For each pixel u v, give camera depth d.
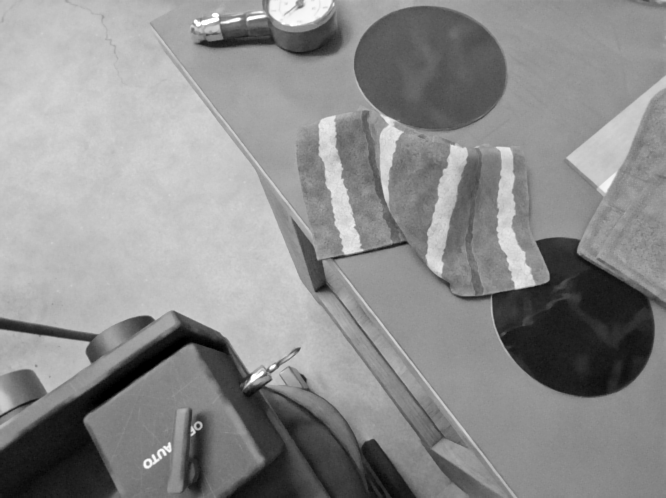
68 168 1.310
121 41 1.469
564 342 0.289
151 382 0.301
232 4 0.389
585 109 0.349
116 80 1.416
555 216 0.319
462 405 0.276
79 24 1.495
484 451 0.267
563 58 0.366
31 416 0.276
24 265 1.209
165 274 1.198
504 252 0.304
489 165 0.298
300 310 1.162
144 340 0.291
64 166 1.312
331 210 0.317
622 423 0.272
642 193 0.307
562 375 0.282
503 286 0.294
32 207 1.268
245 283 1.188
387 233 0.310
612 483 0.261
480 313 0.296
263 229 1.240
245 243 1.226
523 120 0.346
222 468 0.283
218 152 1.324
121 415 0.294
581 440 0.269
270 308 1.164
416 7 0.386
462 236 0.297
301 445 0.431
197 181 1.292
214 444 0.288
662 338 0.289
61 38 1.475
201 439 0.289
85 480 0.371
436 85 0.358
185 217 1.254
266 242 1.227
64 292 1.183
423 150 0.264
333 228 0.313
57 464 0.375
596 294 0.299
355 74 0.362
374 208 0.317
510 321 0.294
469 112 0.349
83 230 1.243
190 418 0.277
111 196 1.278
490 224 0.308
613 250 0.299
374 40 0.374
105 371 0.285
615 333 0.290
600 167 0.327
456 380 0.281
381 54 0.369
